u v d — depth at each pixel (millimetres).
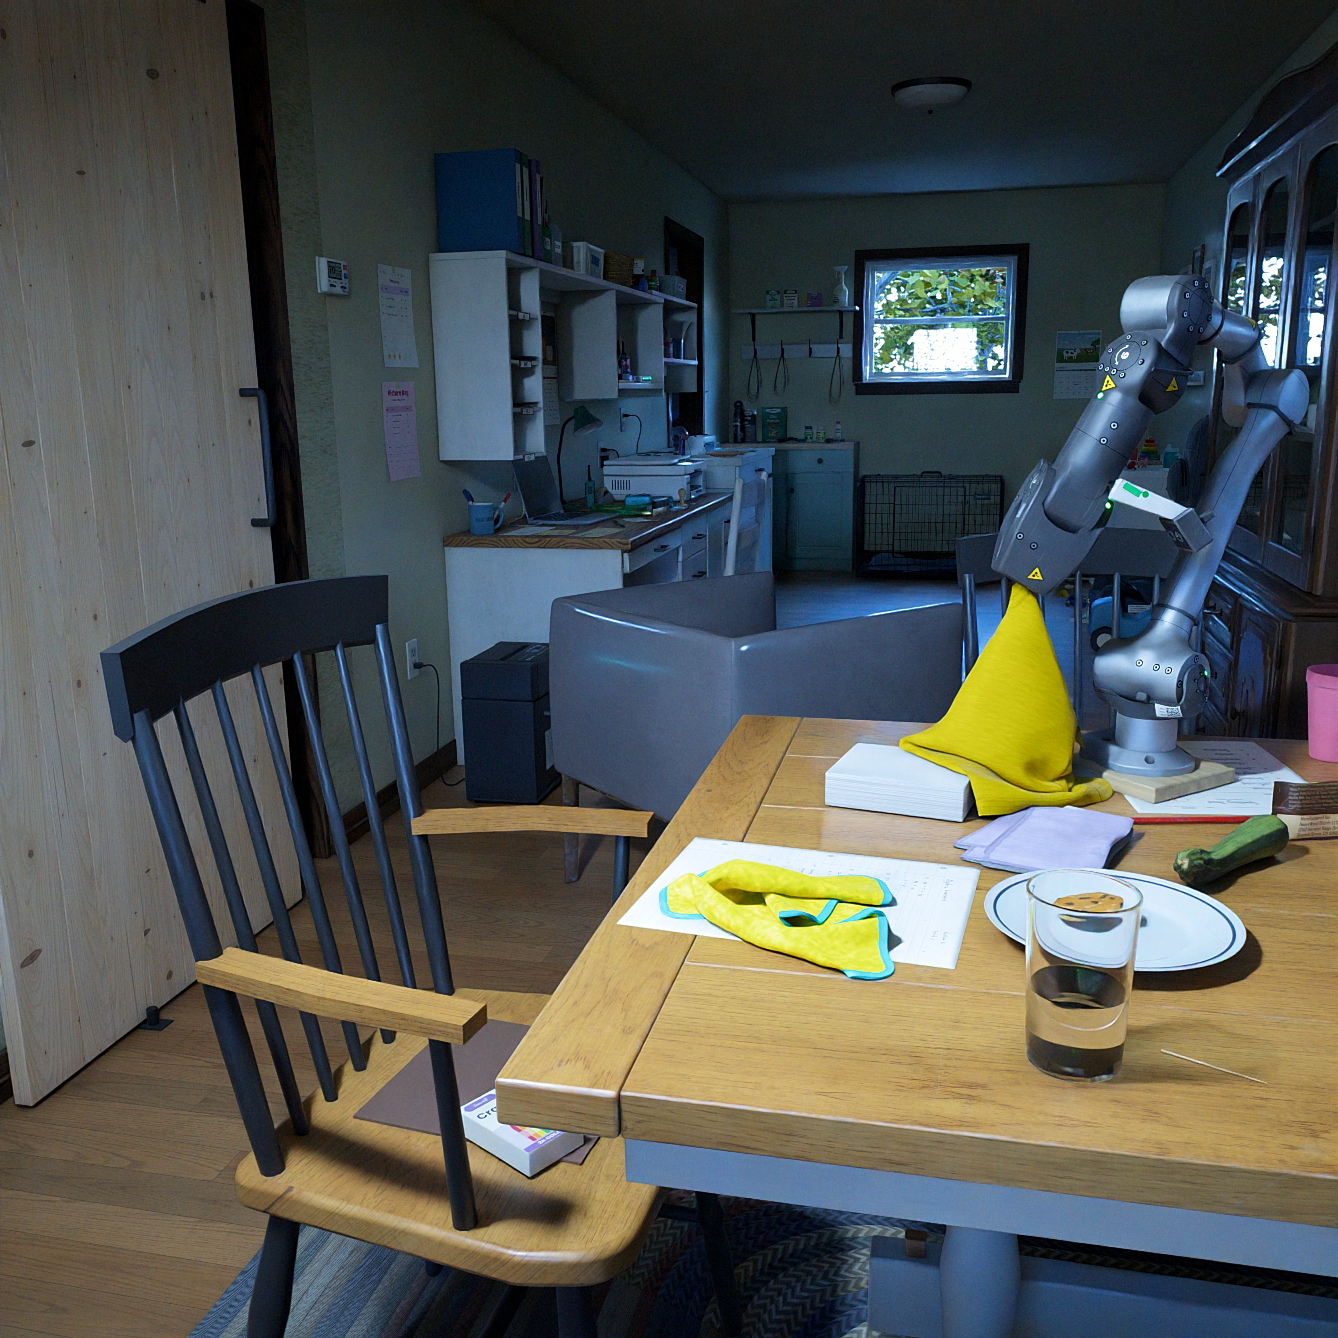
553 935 2789
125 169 2263
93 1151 2010
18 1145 2029
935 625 2726
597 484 5578
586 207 5263
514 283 3995
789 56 4683
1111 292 7922
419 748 3814
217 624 1227
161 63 2351
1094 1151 722
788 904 1028
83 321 2170
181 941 2518
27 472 2054
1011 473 8307
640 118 5701
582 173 5192
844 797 1310
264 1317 1208
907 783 1278
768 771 1446
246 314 2660
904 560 8319
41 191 2061
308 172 3049
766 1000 902
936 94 5062
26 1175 1950
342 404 3259
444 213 3764
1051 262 7964
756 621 3182
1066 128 6054
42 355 2077
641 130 5961
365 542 3415
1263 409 1377
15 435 2024
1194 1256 785
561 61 4708
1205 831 1231
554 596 3882
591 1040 850
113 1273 1728
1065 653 5674
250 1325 1215
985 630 6241
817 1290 1671
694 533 4759
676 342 6486
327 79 3121
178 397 2441
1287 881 1105
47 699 2119
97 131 2187
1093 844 1158
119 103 2240
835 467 8121
